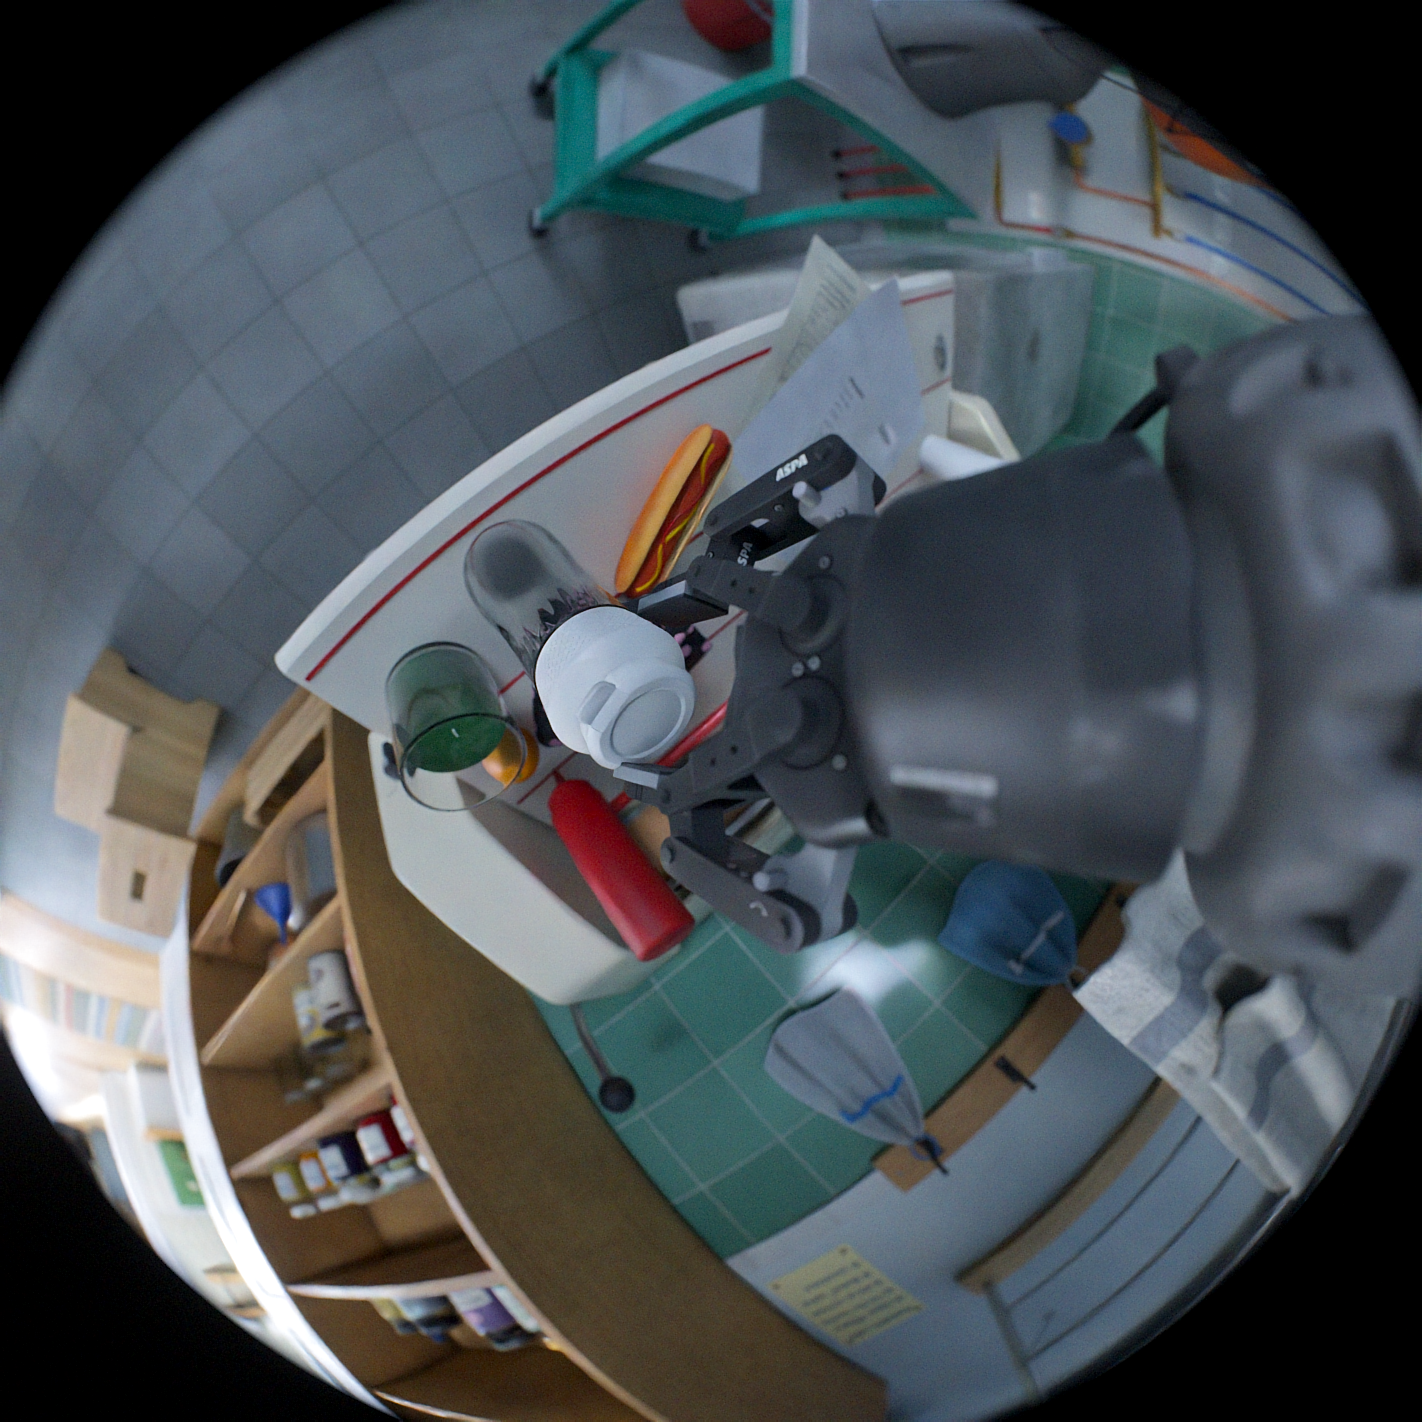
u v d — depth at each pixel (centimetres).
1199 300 33.6
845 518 9.5
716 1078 48.9
